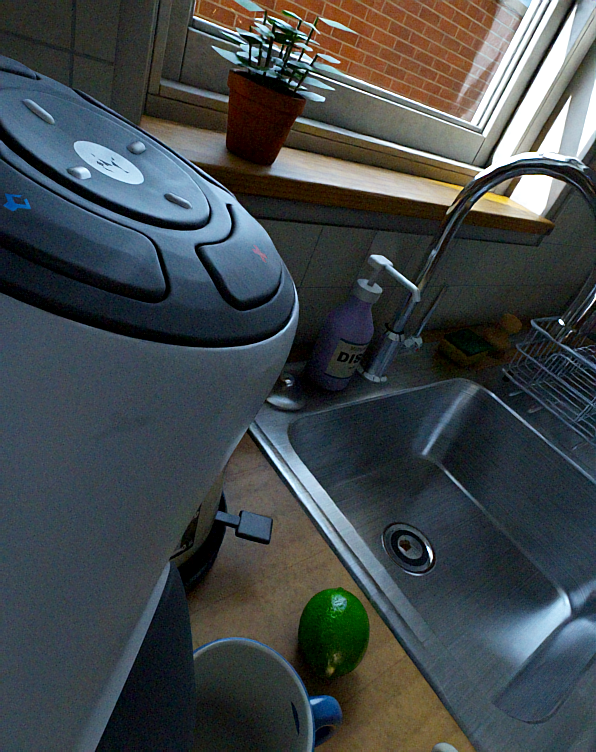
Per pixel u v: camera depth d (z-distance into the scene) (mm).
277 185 499
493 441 828
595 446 763
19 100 66
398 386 735
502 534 817
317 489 513
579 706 420
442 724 370
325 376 647
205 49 537
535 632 682
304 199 531
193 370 56
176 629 83
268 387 72
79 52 352
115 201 60
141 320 52
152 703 72
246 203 528
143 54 383
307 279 651
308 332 729
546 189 926
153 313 54
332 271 669
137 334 52
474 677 597
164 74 530
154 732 71
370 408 697
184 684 82
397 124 763
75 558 51
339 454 727
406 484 833
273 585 412
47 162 57
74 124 72
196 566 381
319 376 650
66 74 356
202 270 63
